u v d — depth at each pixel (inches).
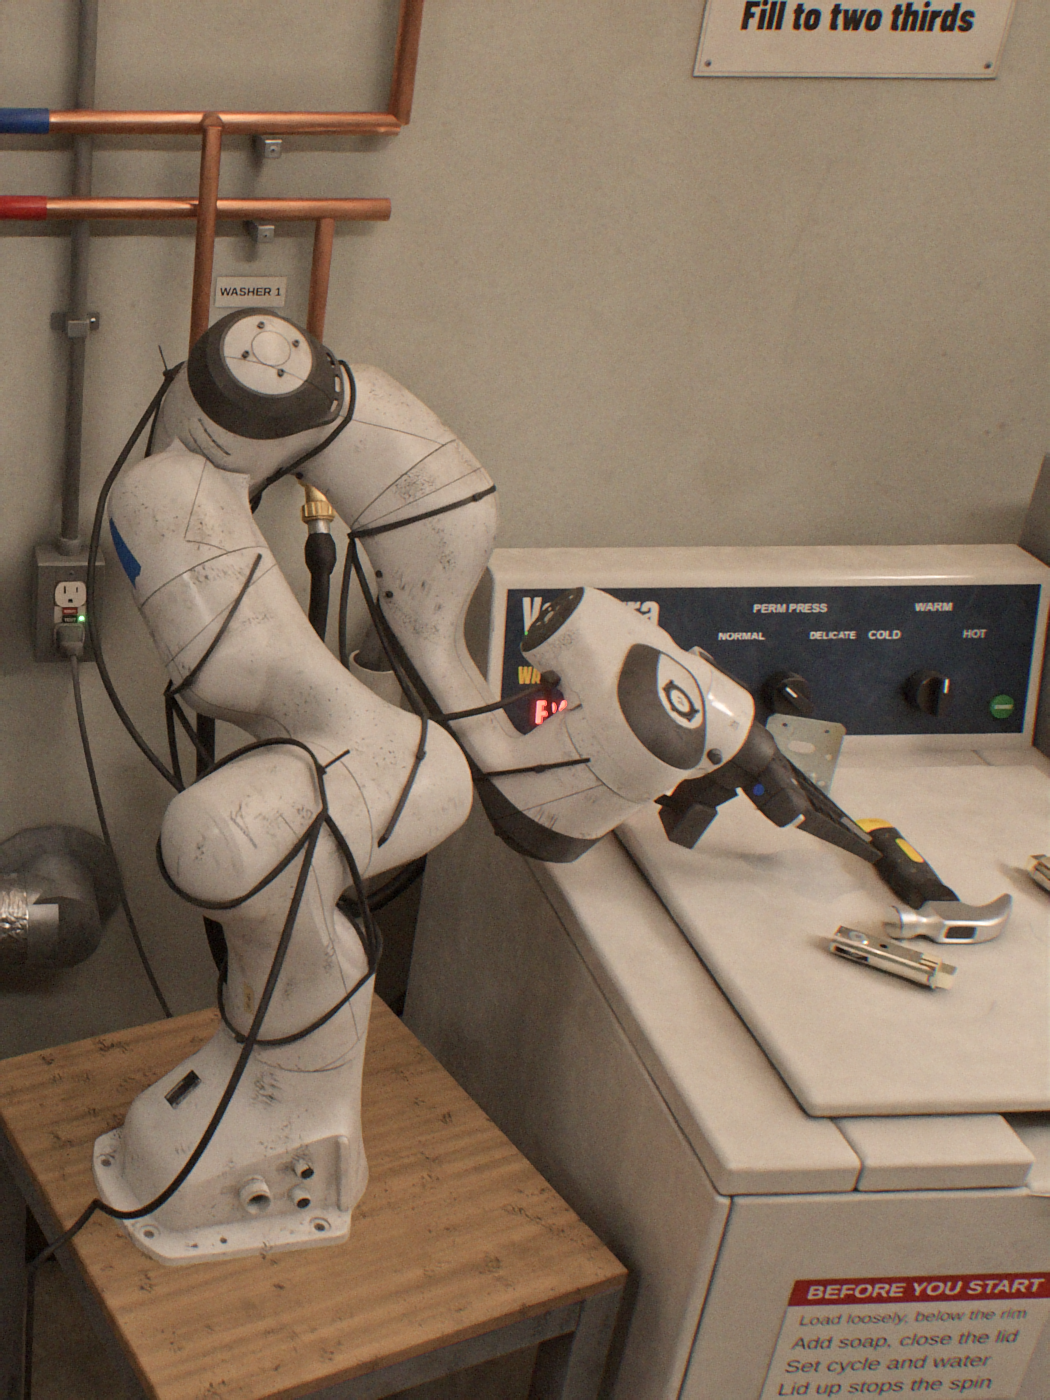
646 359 68.54
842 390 69.59
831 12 62.82
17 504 69.85
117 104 63.03
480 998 65.49
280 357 49.19
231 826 45.19
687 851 58.05
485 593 64.48
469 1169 54.13
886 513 72.16
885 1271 47.84
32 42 61.90
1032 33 63.67
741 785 53.95
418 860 74.95
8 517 70.08
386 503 51.46
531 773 51.45
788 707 64.40
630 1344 52.06
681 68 63.55
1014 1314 48.86
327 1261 50.64
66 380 66.77
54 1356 83.12
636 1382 51.65
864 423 70.28
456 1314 48.95
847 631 64.75
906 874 55.37
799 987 51.49
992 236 67.05
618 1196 52.84
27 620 72.21
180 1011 81.90
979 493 71.98
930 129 65.06
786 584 64.28
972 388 69.85
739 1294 47.93
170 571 49.14
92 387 67.81
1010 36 63.68
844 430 70.37
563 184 65.23
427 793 47.80
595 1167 54.60
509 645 64.12
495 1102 63.91
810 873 56.97
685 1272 48.30
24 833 76.70
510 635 64.04
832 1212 46.71
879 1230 47.11
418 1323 48.64
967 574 64.65
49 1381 81.81
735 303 67.70
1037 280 67.96
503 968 62.91
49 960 75.07
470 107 63.76
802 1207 46.56
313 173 64.54
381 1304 49.23
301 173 64.51
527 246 66.23
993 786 62.19
